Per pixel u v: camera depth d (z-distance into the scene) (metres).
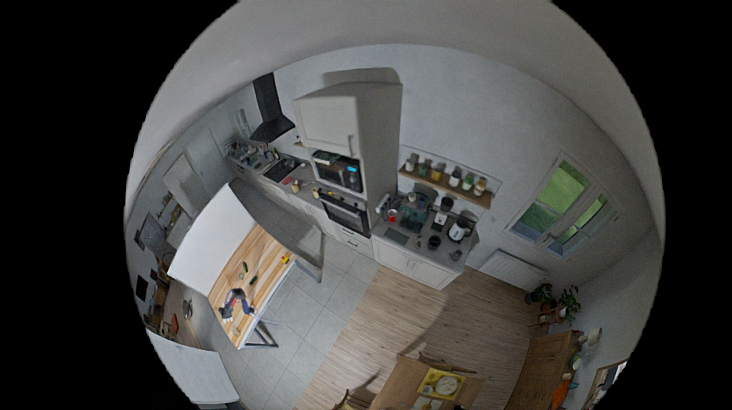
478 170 1.292
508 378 1.317
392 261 2.067
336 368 1.517
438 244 1.595
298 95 1.401
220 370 0.797
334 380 1.406
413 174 1.427
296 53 0.543
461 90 0.866
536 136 0.804
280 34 0.158
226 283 1.217
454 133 1.156
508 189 1.256
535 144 0.850
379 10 0.155
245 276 1.321
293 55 0.577
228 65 0.156
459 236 1.577
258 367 1.240
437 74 0.843
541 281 1.681
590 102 0.175
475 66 0.677
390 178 1.638
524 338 1.673
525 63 0.318
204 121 1.699
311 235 2.654
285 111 1.674
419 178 1.399
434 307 2.080
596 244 0.897
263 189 2.607
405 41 0.618
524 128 0.823
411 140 1.387
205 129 1.861
